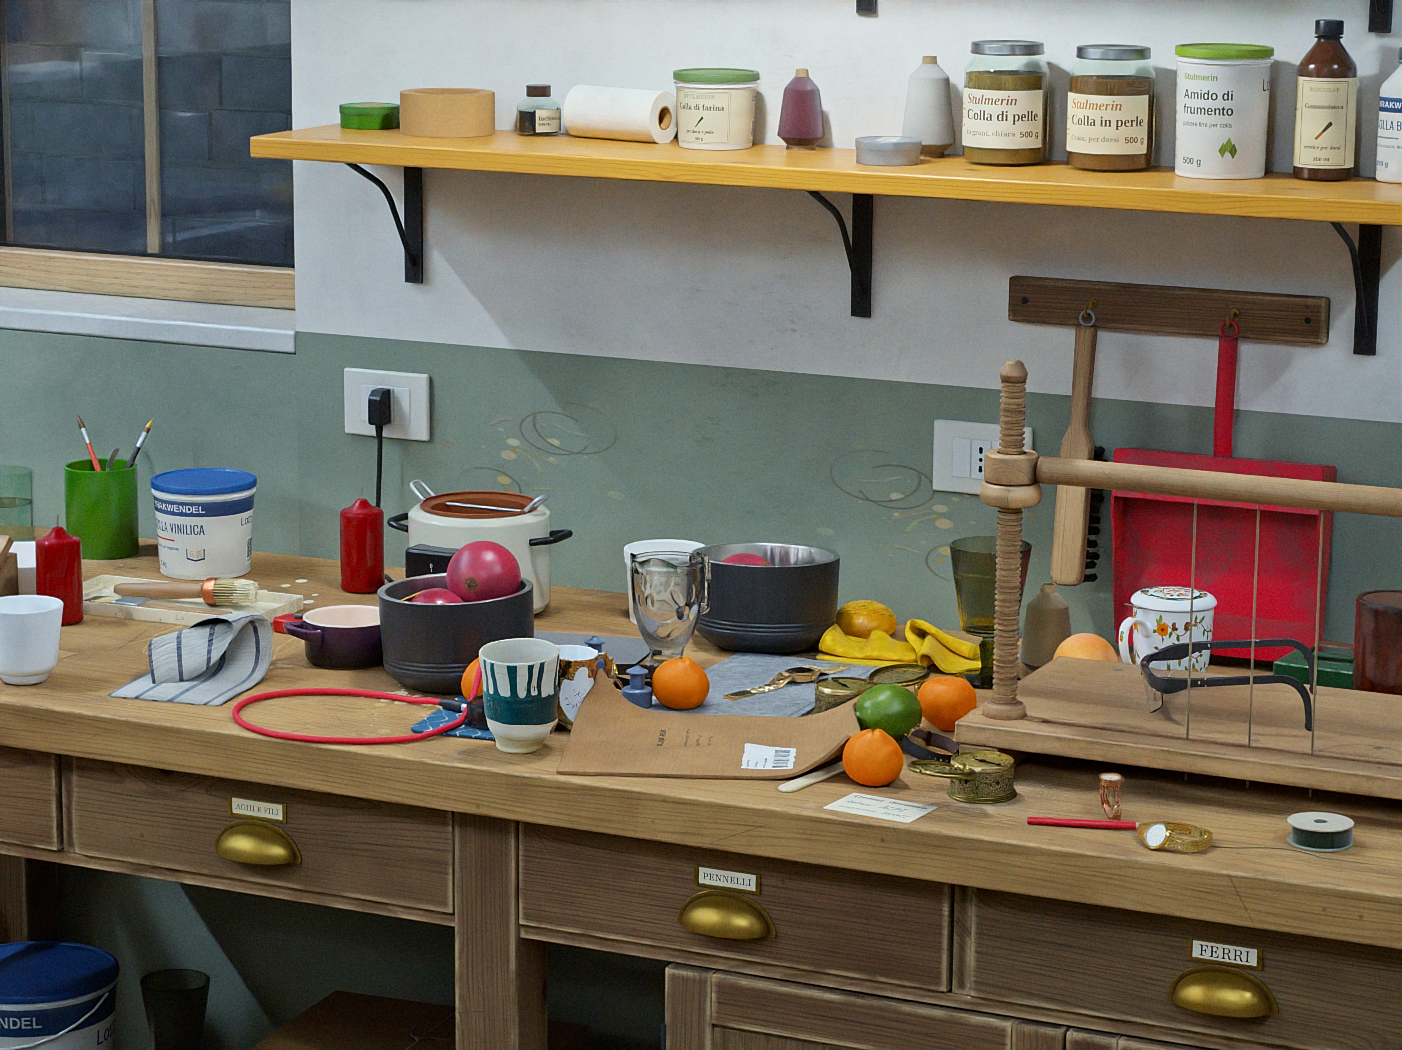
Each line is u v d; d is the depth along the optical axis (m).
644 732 3.530
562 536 4.000
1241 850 3.180
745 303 4.051
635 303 4.111
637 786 3.366
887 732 3.488
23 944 4.429
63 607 3.979
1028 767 3.445
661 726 3.551
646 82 4.054
